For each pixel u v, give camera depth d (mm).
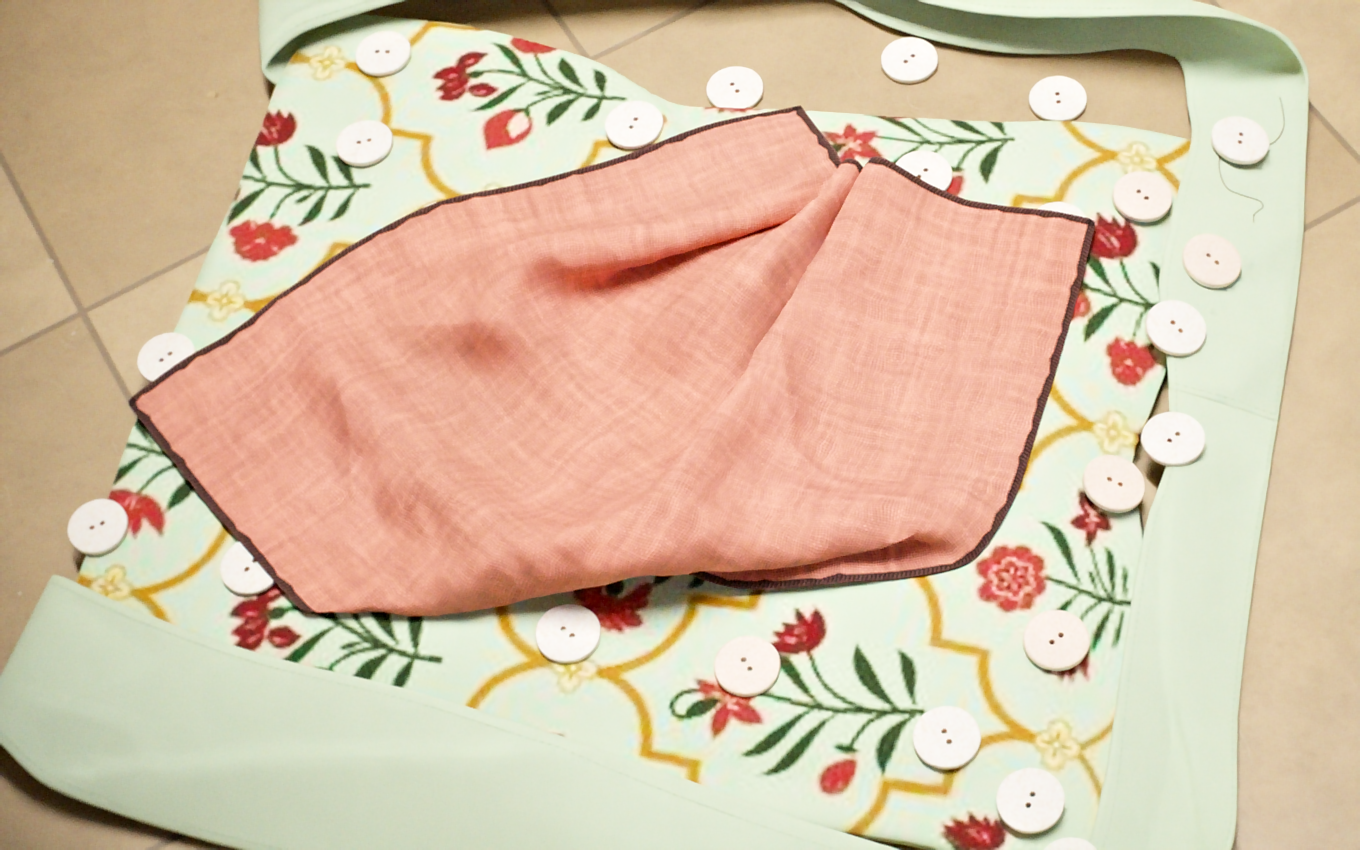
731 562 1063
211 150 1239
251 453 1125
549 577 1060
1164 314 1136
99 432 1157
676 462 1069
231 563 1096
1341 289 1163
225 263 1183
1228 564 1086
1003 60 1242
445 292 1156
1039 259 1157
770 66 1247
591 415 1119
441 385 1137
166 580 1098
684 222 1156
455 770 1029
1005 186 1182
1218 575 1082
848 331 1137
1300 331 1153
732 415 1092
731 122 1207
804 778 1039
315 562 1094
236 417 1134
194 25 1281
